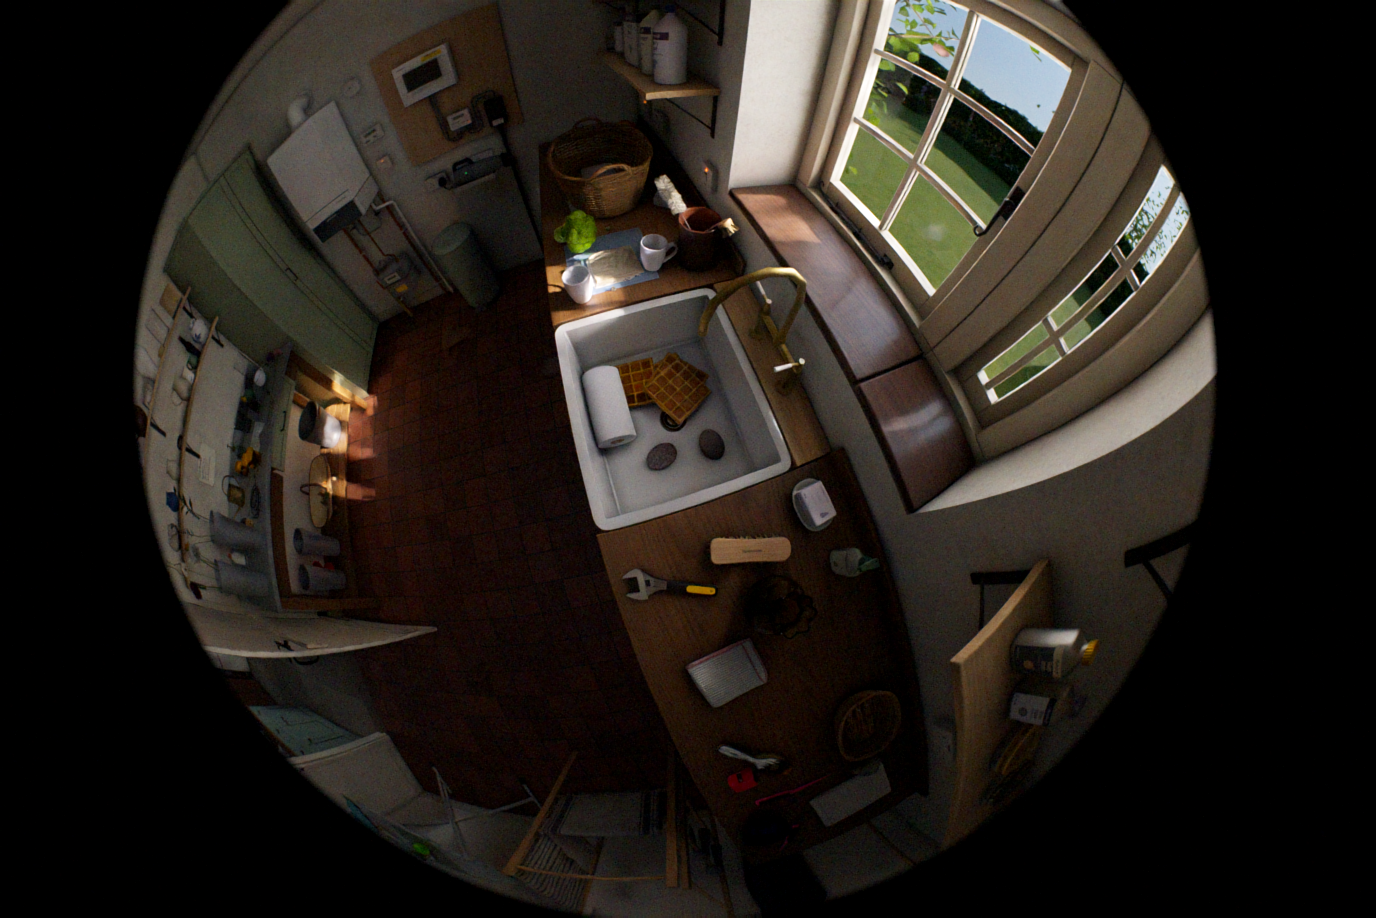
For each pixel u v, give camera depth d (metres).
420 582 1.330
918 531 0.509
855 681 0.527
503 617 1.310
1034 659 0.111
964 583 0.373
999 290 0.422
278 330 0.943
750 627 0.618
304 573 0.846
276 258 0.857
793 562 0.684
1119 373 0.175
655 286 1.022
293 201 0.740
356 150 0.941
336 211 1.013
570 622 1.331
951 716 0.294
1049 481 0.223
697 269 1.039
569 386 0.884
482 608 1.317
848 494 0.732
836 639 0.589
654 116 1.242
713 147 0.913
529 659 1.215
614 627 1.332
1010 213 0.353
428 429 1.742
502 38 0.866
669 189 0.873
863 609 0.618
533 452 1.711
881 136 0.590
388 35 0.499
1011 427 0.451
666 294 1.014
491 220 1.879
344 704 0.676
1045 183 0.230
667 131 1.237
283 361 0.968
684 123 1.047
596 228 1.056
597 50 1.130
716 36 0.583
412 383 1.877
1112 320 0.188
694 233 0.903
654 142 1.440
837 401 0.733
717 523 0.728
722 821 0.310
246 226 0.526
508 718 1.017
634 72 0.812
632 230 1.141
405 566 1.358
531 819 0.552
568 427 1.778
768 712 0.509
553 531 1.534
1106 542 0.105
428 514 1.516
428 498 1.557
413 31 0.573
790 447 0.807
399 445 1.684
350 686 0.806
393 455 1.652
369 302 1.898
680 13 0.657
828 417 0.789
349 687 0.797
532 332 2.045
